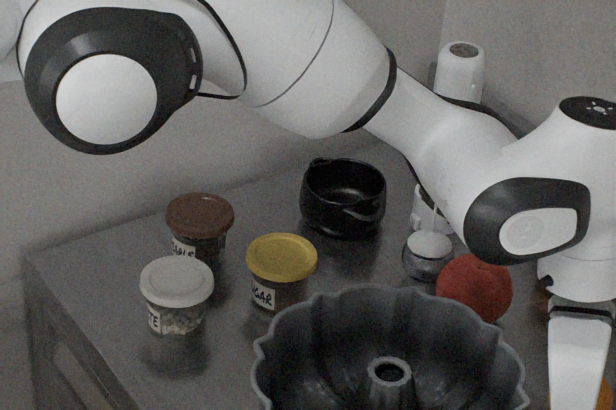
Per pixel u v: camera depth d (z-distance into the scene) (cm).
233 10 88.7
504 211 103.8
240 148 156.6
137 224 147.8
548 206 103.9
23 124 135.8
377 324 128.5
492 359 122.0
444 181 109.9
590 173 105.6
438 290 134.7
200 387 126.5
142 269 141.1
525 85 155.4
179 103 87.4
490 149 108.1
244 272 141.9
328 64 92.3
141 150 147.4
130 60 82.8
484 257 107.1
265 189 155.4
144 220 148.5
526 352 134.0
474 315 123.7
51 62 82.2
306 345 125.9
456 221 107.4
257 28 89.5
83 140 85.1
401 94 109.2
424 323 126.8
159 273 131.5
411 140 112.7
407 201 155.3
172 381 126.9
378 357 129.4
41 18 86.1
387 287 126.5
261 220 150.1
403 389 115.3
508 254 105.8
